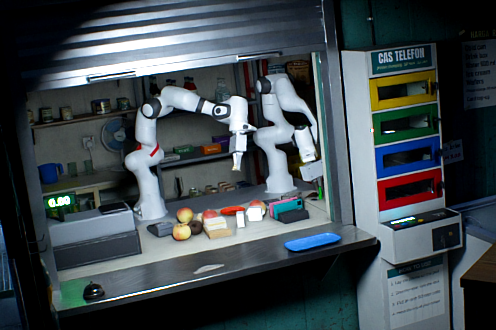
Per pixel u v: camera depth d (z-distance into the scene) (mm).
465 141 3520
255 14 2953
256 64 5669
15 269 2180
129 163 3766
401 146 3080
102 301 2680
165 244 3278
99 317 3017
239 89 5622
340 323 3446
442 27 3362
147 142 3790
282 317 3327
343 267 3396
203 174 5674
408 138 3085
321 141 3301
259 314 3282
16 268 2187
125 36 2780
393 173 3089
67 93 5197
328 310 3409
